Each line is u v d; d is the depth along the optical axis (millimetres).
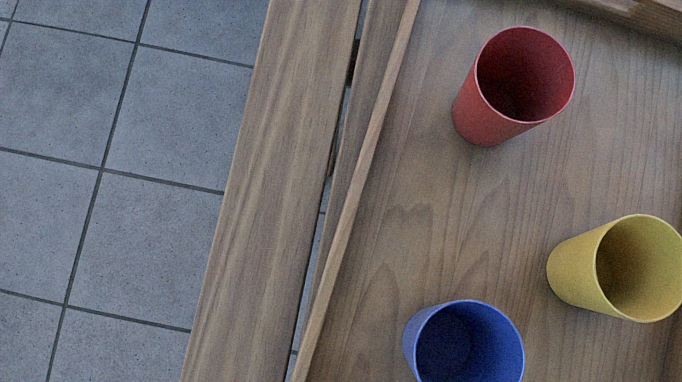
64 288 1185
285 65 516
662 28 509
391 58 475
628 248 452
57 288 1184
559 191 497
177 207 1225
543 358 472
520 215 492
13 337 1163
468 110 445
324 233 491
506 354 399
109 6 1298
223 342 471
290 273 484
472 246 485
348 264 478
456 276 480
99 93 1261
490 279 481
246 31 1303
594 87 516
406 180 493
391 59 474
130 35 1288
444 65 513
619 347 476
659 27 509
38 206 1212
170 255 1207
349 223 448
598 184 500
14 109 1246
